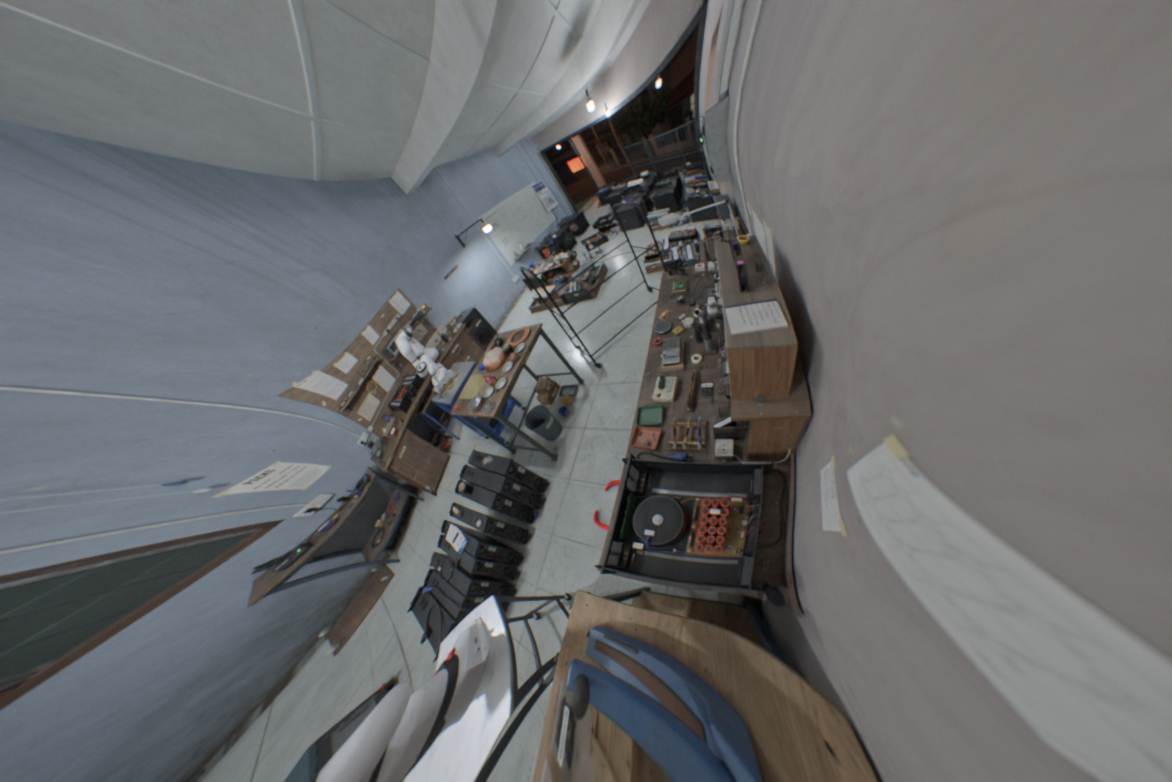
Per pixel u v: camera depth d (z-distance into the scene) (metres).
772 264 1.038
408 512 2.800
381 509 2.511
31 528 1.621
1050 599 0.208
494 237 4.576
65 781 1.792
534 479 2.312
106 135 1.769
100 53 1.518
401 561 2.318
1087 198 0.182
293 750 1.749
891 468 0.271
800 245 0.550
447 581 1.458
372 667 1.778
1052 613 0.210
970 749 0.307
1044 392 0.185
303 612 2.100
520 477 2.015
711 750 0.462
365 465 2.425
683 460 1.084
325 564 2.136
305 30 1.551
